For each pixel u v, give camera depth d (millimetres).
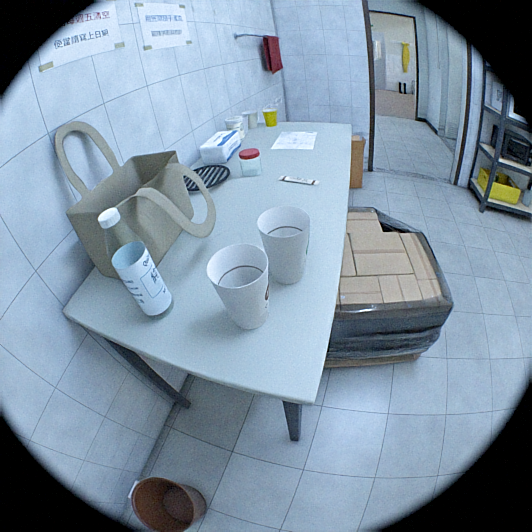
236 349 418
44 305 487
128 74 603
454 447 667
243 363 398
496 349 926
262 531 589
